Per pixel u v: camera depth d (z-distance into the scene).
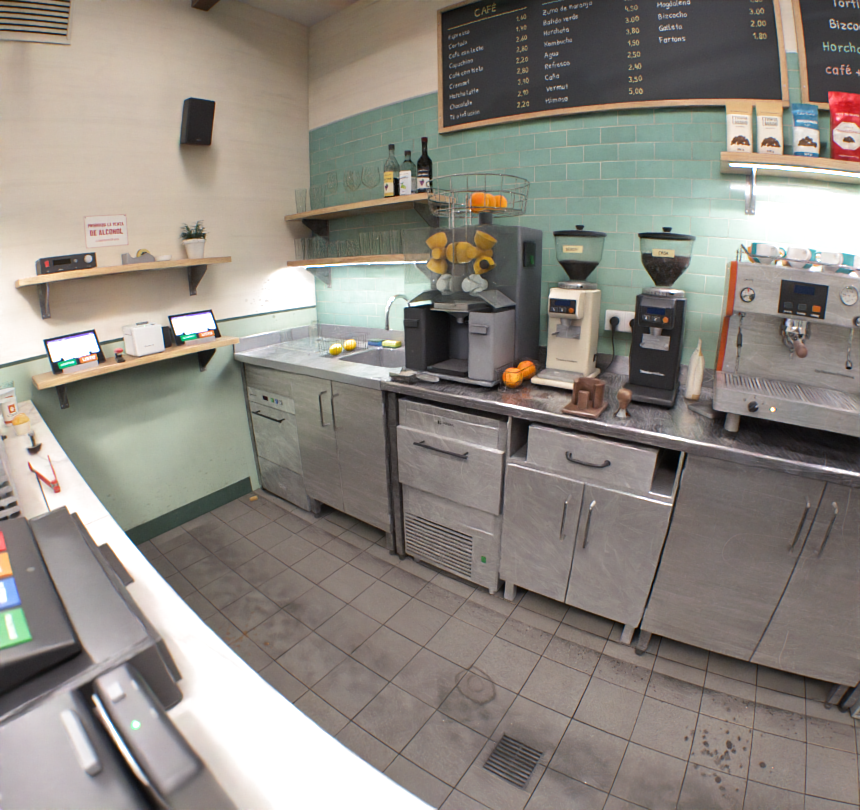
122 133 1.575
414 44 1.878
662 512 1.212
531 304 1.737
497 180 1.876
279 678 1.343
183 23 1.608
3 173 1.200
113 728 0.228
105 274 1.565
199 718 0.366
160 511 2.120
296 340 2.698
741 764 0.908
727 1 1.070
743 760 0.918
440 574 1.917
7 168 1.207
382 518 1.977
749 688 1.163
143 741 0.225
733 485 1.067
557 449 1.369
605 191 1.622
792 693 1.092
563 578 1.485
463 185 1.980
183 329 1.973
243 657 1.417
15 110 1.152
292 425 2.226
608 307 1.758
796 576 0.996
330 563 1.986
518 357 1.713
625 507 1.281
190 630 0.485
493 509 1.589
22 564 0.390
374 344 2.458
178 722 0.356
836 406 0.899
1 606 0.310
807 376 1.082
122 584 0.439
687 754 0.988
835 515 0.870
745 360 1.189
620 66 1.398
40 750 0.189
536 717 1.200
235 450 2.486
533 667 1.399
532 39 1.548
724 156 1.162
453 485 1.671
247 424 2.531
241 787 0.301
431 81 1.897
